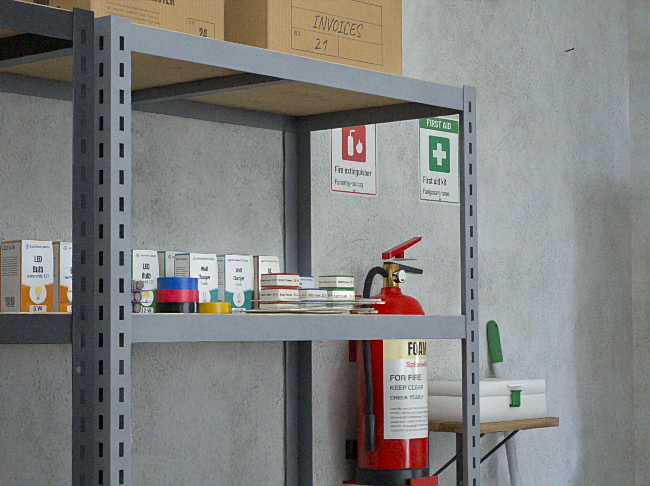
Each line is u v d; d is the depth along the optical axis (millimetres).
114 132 2170
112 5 2360
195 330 2278
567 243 3907
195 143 2918
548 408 3809
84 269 2118
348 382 3230
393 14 2816
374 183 3322
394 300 3138
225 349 2956
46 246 2401
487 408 3275
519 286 3733
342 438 3208
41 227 2630
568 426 3875
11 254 2386
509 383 3337
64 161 2674
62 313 2092
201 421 2900
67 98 2674
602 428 4000
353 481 3185
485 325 3618
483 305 3615
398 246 3219
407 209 3408
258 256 2903
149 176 2824
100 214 2173
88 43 2140
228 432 2953
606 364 4028
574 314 3918
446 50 3544
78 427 2099
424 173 3459
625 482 4077
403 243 3238
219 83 2634
